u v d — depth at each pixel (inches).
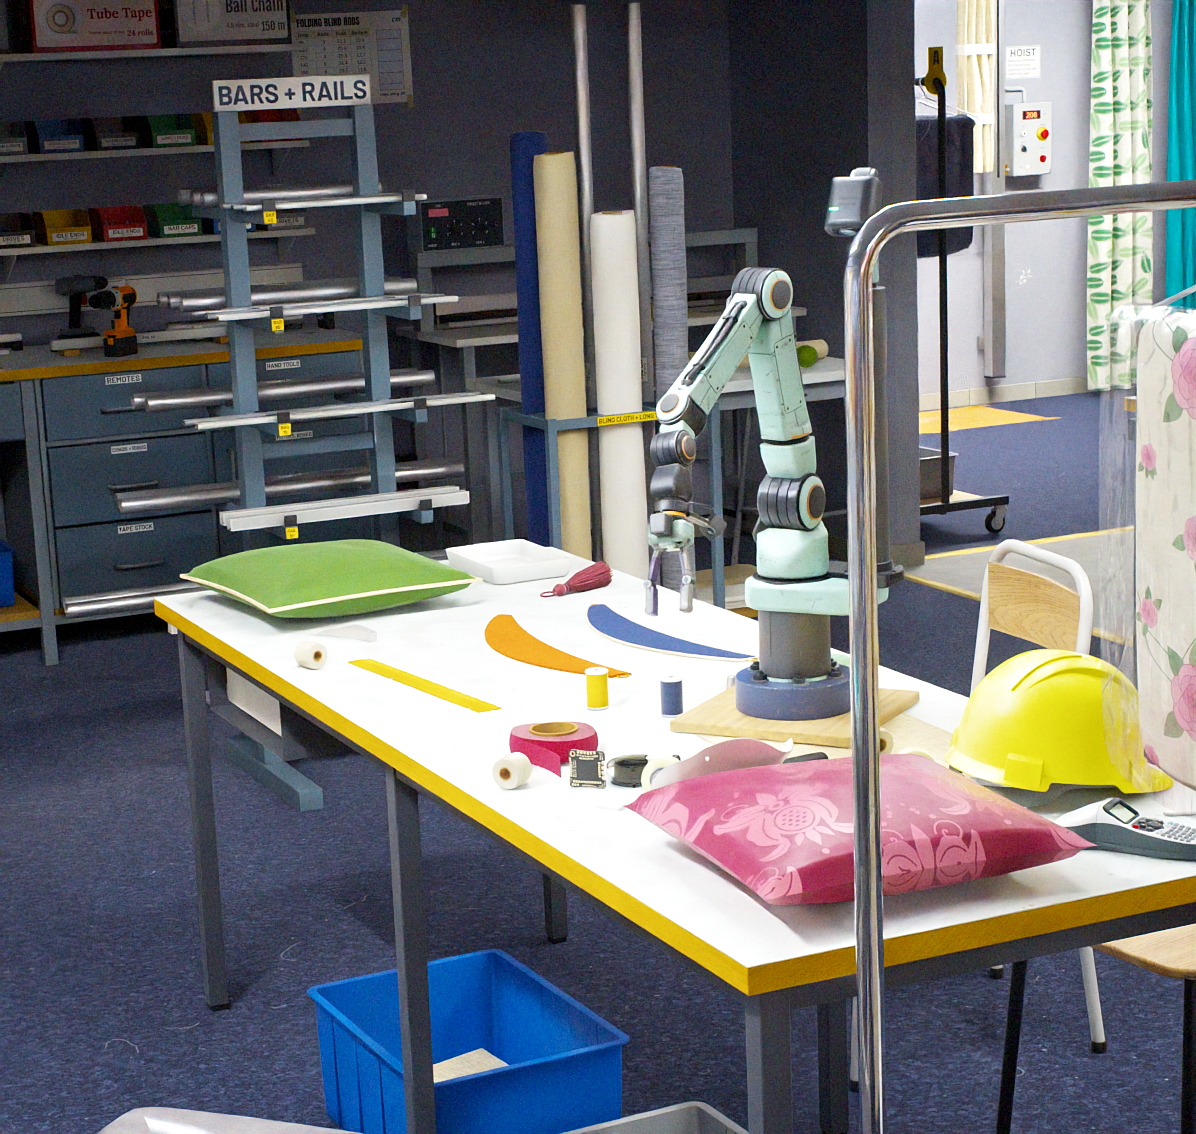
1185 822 116.35
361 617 169.65
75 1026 183.17
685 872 112.46
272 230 320.90
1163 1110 159.83
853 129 324.02
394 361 339.32
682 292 244.74
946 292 343.96
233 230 232.97
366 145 236.79
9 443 310.61
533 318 245.07
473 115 337.76
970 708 120.99
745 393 264.52
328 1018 161.27
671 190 242.18
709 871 112.44
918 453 332.45
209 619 171.34
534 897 206.77
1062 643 167.56
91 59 315.72
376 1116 155.80
